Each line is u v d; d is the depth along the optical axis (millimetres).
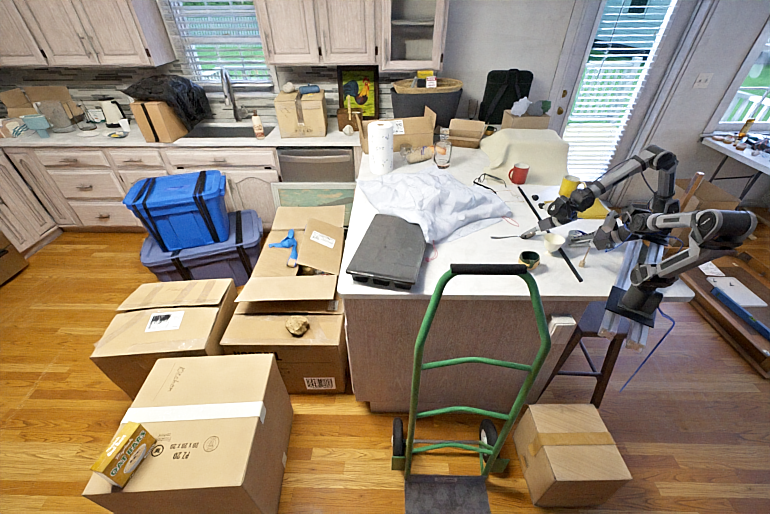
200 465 1135
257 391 1348
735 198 2708
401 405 1756
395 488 1524
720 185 3346
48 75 2860
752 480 1535
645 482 1533
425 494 1499
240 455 1159
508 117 2393
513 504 1472
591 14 2611
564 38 2616
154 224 2117
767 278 2577
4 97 2756
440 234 1470
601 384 1687
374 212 1698
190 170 2724
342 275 1316
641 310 1081
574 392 1883
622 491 1506
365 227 1588
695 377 1949
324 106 2641
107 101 2766
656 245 1384
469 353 1464
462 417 1778
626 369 1995
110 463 1025
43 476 1577
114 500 1118
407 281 1195
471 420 1765
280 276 1944
